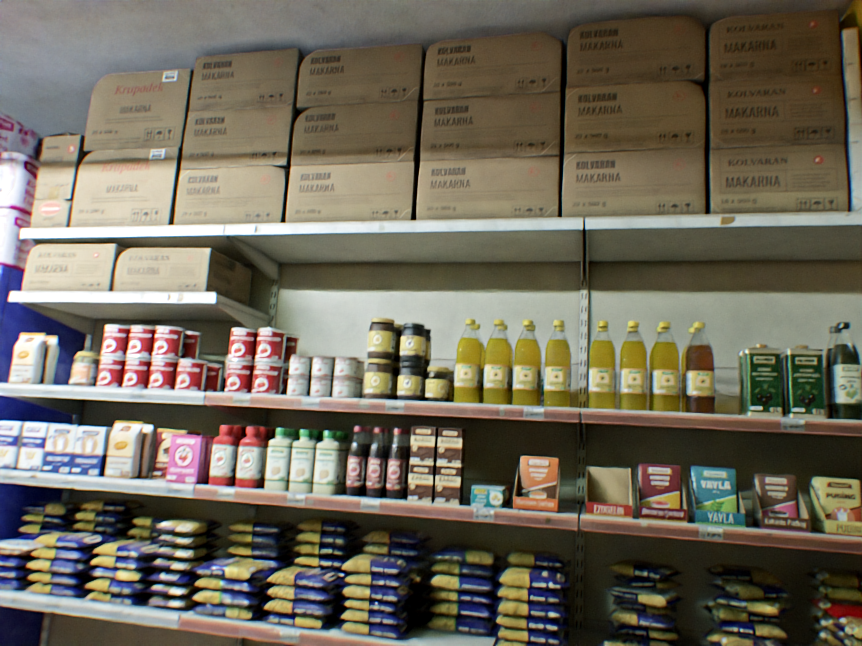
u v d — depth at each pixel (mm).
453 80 2315
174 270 2422
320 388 2233
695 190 2062
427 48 2503
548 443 2426
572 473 2388
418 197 2264
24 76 2877
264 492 2172
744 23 2125
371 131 2346
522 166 2205
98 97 2646
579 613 2286
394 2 2249
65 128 3368
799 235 2078
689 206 2057
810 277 2333
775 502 1935
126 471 2318
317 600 2095
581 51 2228
